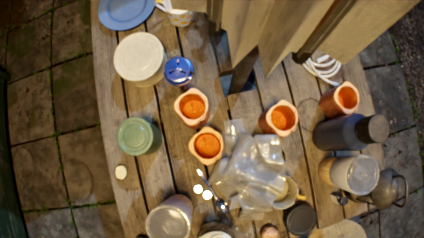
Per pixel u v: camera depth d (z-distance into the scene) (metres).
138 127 0.577
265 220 0.662
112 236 1.349
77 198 1.375
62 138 1.419
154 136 0.588
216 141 0.679
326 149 0.631
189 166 0.681
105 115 0.697
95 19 0.734
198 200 0.670
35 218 1.355
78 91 1.453
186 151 0.685
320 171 0.655
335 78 0.708
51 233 1.345
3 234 1.061
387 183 0.492
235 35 0.206
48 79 1.447
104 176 1.393
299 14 0.138
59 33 1.503
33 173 1.392
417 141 1.408
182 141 0.688
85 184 1.386
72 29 1.504
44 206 1.367
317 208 0.664
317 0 0.123
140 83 0.663
